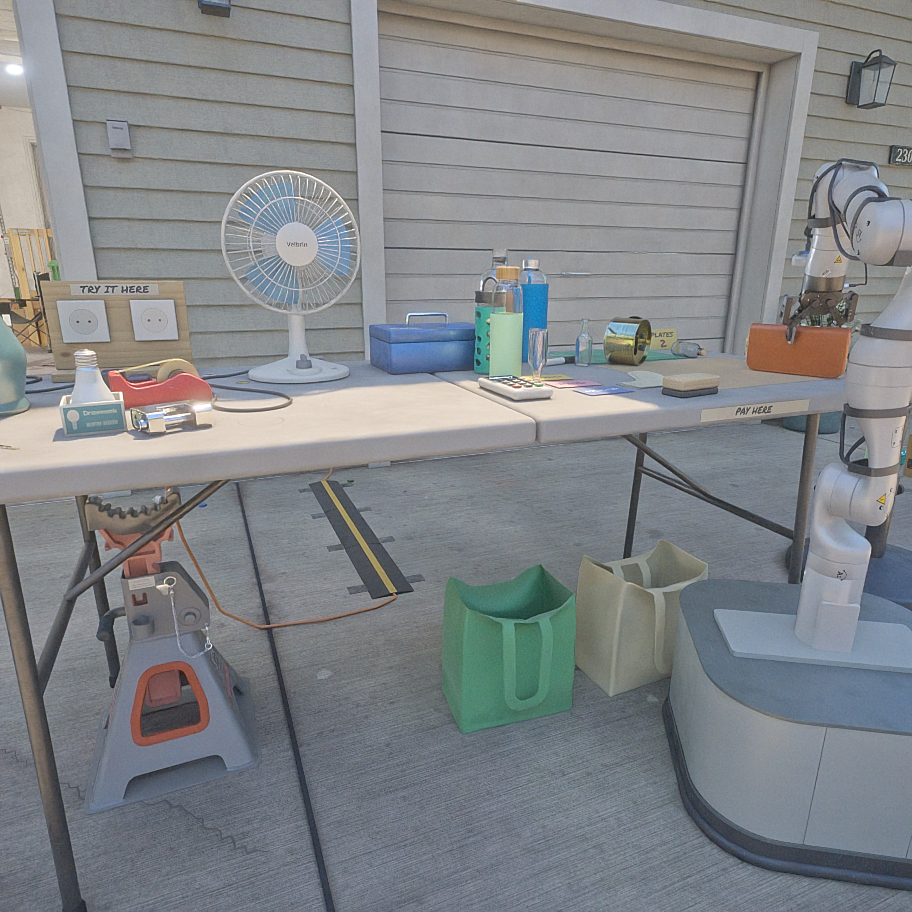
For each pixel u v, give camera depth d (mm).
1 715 1395
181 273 2624
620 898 992
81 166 2405
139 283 1295
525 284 1495
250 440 825
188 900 987
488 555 2186
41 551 2206
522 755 1283
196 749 1224
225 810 1150
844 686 1033
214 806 1159
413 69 2972
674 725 1289
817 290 1260
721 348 4160
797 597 1315
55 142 2327
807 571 1121
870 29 3646
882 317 969
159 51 2399
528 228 3409
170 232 2575
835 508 1057
